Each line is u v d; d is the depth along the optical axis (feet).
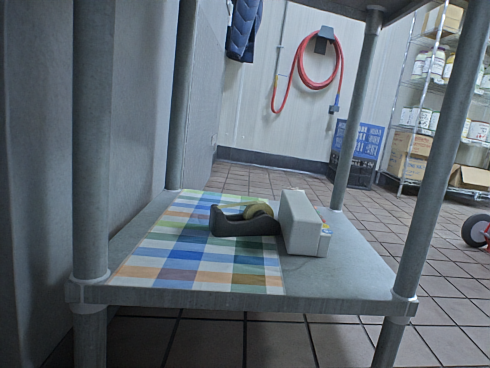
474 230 5.480
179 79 2.657
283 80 8.912
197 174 4.778
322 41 8.827
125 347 2.046
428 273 4.151
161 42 2.633
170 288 1.461
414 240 1.711
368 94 9.519
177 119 2.740
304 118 9.327
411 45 9.376
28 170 1.204
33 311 1.347
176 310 2.499
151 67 2.472
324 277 1.863
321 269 1.957
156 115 2.786
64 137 1.417
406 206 7.925
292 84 8.992
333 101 9.363
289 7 8.424
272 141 9.319
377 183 10.324
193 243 1.958
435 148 1.608
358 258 2.229
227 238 2.129
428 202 1.648
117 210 2.169
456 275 4.259
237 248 2.010
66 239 1.548
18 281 1.226
